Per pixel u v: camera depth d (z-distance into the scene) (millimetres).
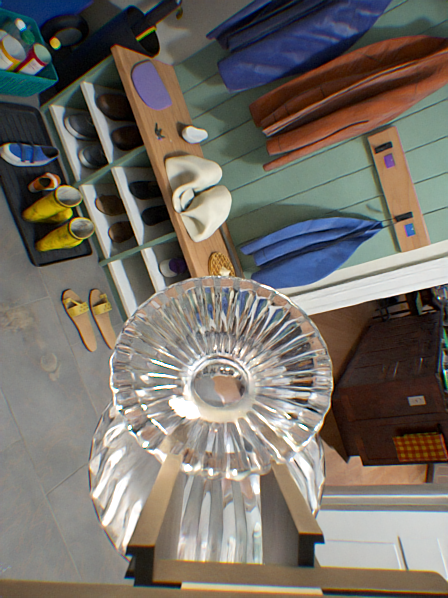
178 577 72
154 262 1753
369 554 1931
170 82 1774
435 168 1491
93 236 1843
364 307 5530
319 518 2029
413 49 1397
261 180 1782
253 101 1712
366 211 1629
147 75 1615
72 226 1580
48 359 1541
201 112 1822
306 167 1686
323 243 1661
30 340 1499
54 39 1546
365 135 1563
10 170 1584
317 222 1611
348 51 1517
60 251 1691
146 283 1976
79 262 1764
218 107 1783
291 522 86
